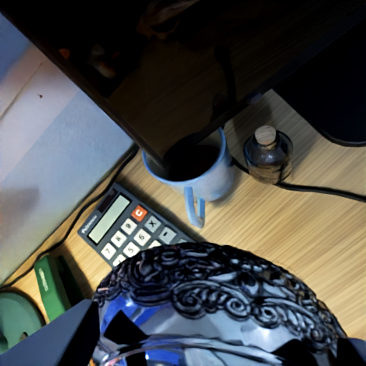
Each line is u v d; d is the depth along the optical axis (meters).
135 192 0.414
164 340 0.080
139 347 0.083
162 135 0.251
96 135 0.412
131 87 0.203
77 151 0.415
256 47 0.209
